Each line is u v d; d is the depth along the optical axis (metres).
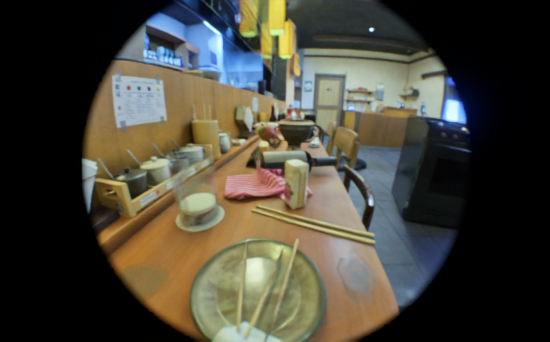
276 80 3.756
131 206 0.270
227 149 0.703
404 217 1.438
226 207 0.371
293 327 0.145
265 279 0.202
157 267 0.214
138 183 0.297
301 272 0.208
